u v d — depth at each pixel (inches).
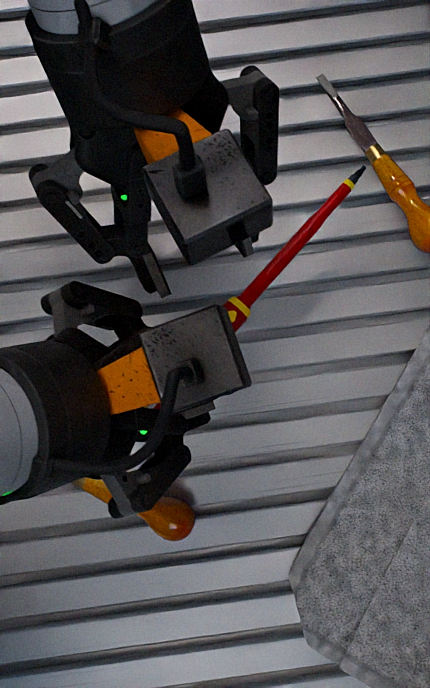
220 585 22.53
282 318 23.39
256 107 15.49
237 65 24.77
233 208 12.24
